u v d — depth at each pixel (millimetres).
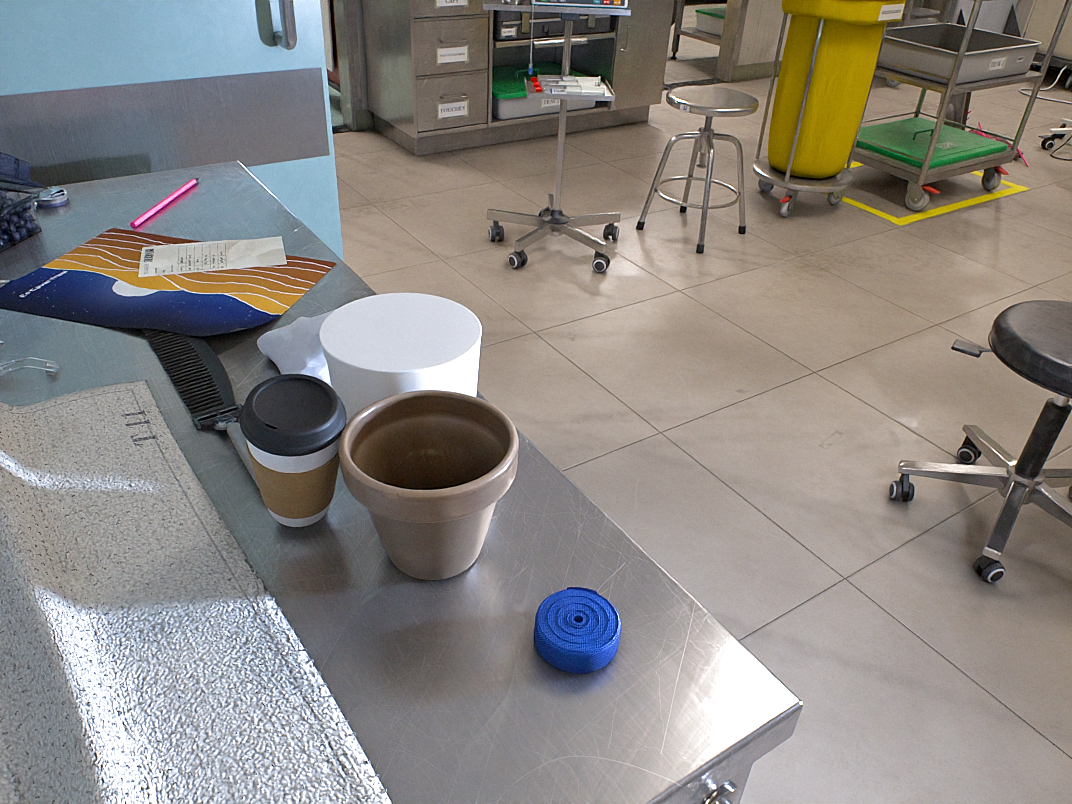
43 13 1153
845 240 3296
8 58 1156
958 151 3642
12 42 1150
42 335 798
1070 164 4283
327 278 927
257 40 1324
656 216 3409
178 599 531
